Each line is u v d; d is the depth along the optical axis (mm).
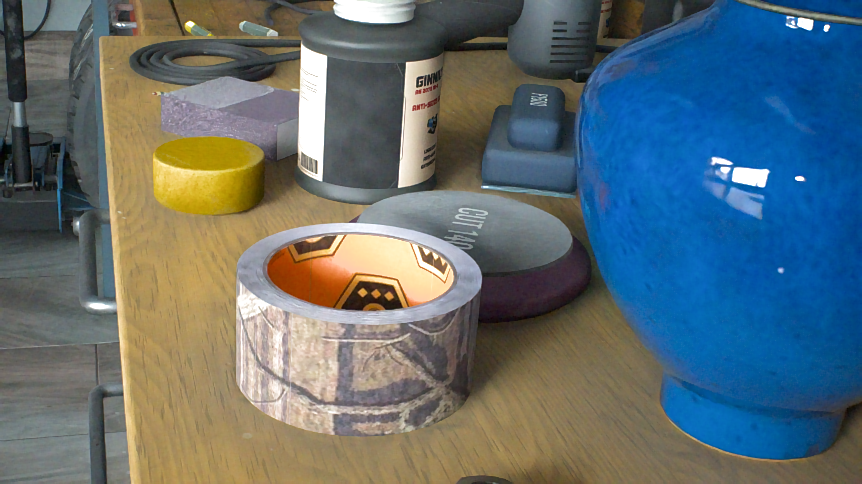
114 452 2005
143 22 1328
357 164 682
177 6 1414
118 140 772
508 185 731
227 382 489
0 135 3533
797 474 453
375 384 448
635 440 468
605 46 1111
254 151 683
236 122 759
